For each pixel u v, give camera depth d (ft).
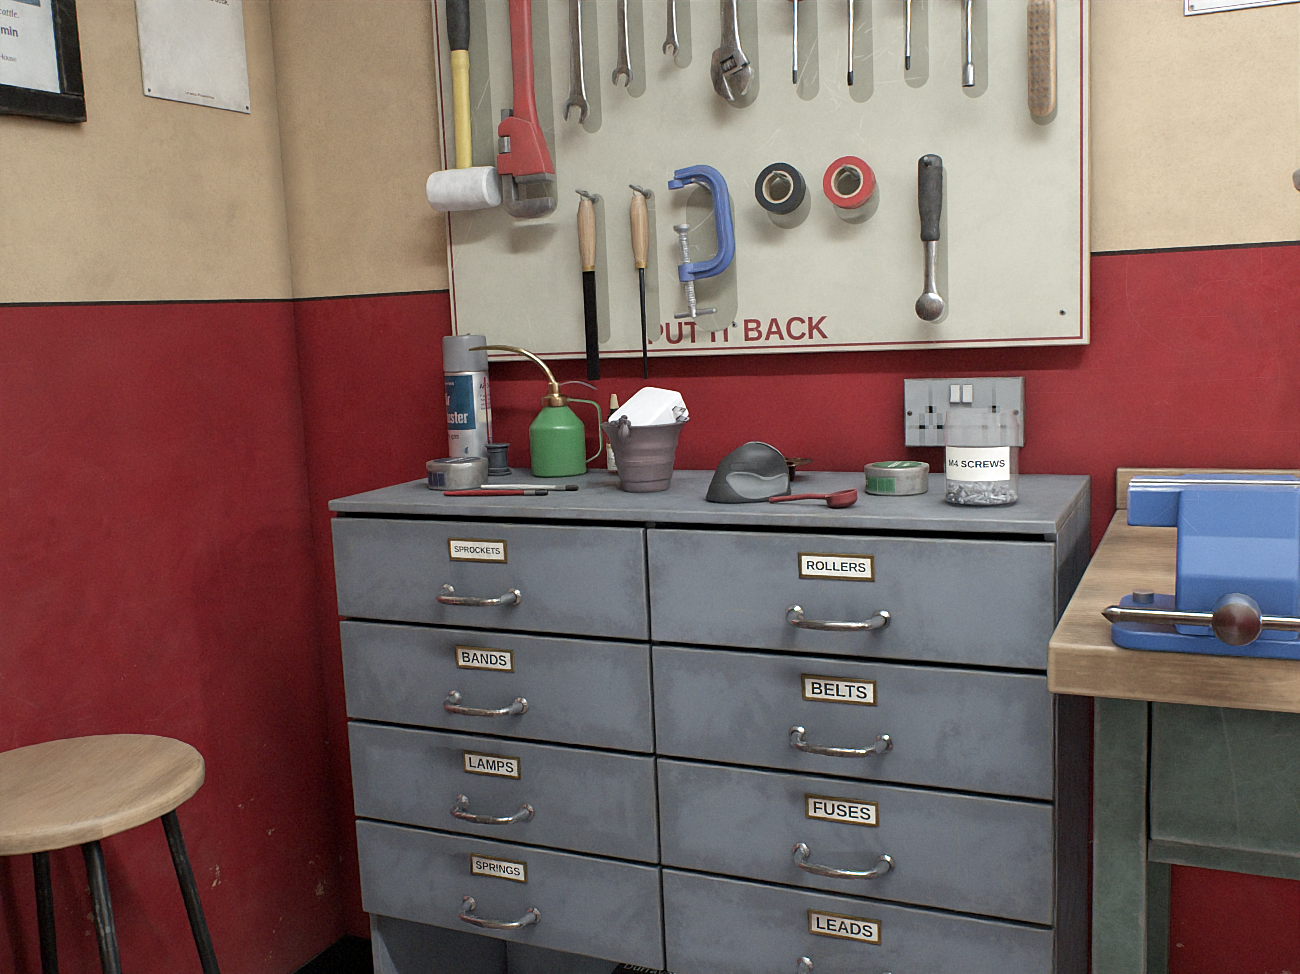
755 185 5.224
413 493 5.394
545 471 5.705
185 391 5.946
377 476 6.550
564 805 5.006
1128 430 4.964
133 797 4.324
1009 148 4.905
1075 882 4.808
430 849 5.327
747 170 5.365
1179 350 4.844
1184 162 4.741
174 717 5.919
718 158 5.412
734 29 5.176
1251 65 4.600
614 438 5.072
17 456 5.122
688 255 5.429
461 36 5.702
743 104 5.330
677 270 5.567
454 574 5.068
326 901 6.952
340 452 6.629
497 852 5.180
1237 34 4.604
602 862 4.970
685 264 5.407
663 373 5.777
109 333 5.534
